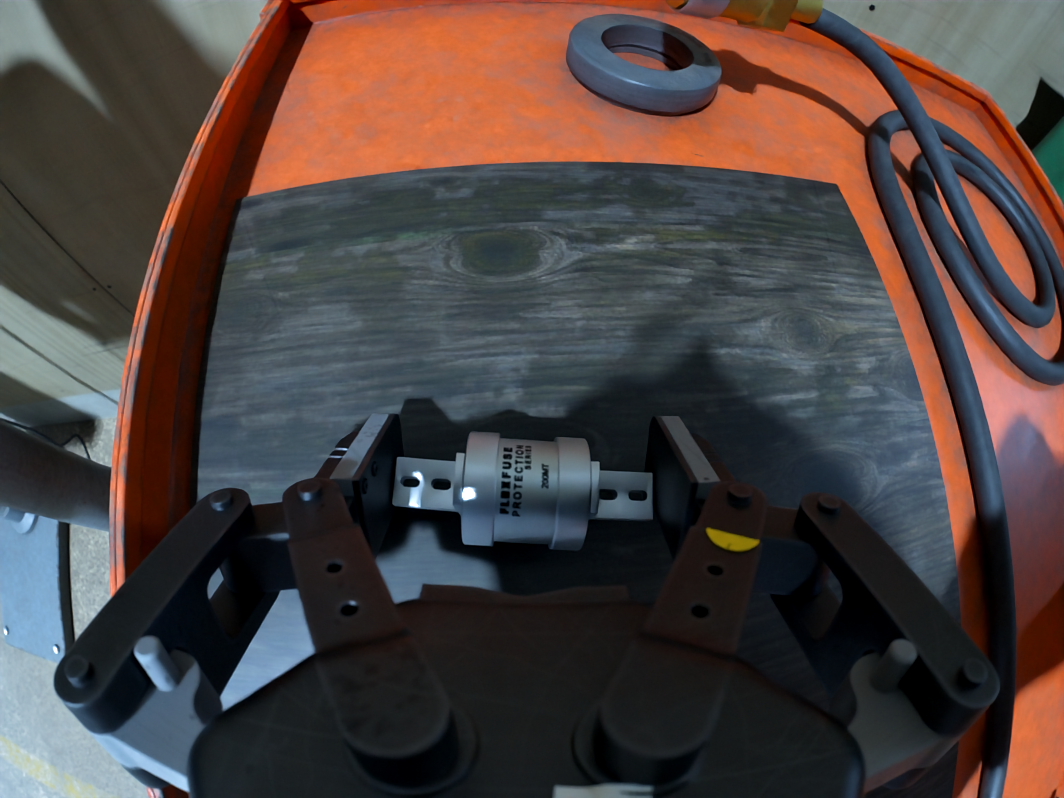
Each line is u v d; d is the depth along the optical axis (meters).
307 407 0.144
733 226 0.182
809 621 0.082
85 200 0.315
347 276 0.160
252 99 0.188
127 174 0.313
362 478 0.099
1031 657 0.129
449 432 0.145
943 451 0.160
